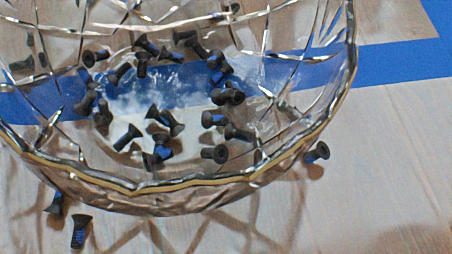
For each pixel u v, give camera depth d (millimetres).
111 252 361
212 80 426
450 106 451
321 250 374
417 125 437
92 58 419
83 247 361
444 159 422
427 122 440
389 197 400
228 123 397
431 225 391
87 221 364
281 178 400
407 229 388
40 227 366
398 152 422
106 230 368
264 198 390
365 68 464
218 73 429
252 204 387
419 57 477
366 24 493
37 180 384
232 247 369
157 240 367
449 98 455
